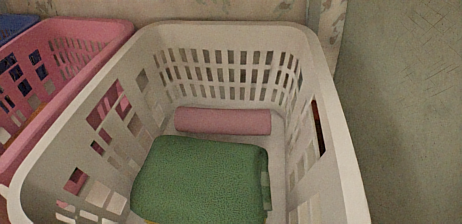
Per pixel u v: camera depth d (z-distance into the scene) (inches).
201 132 17.92
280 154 15.98
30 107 17.29
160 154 12.58
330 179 7.31
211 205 9.42
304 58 16.31
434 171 5.70
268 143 17.15
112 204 11.28
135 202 9.59
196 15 22.92
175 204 9.45
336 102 10.44
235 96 21.19
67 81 23.59
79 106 10.48
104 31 21.48
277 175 14.17
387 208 8.00
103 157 10.91
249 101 21.14
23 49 18.28
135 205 9.48
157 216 9.09
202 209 9.24
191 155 12.63
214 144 13.76
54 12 26.04
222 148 13.28
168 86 20.86
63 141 8.57
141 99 16.59
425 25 8.50
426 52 8.26
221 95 23.38
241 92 23.67
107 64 14.46
